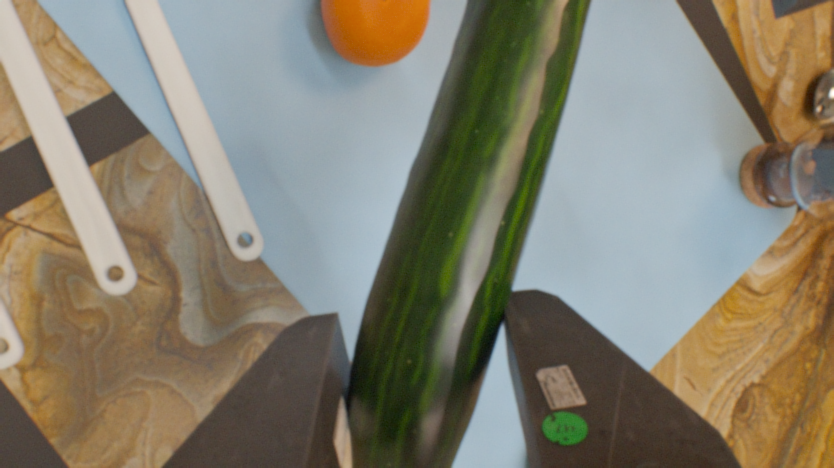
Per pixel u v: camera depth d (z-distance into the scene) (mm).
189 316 322
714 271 413
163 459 320
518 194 152
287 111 332
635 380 127
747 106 420
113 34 307
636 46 392
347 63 340
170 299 319
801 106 434
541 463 111
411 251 153
